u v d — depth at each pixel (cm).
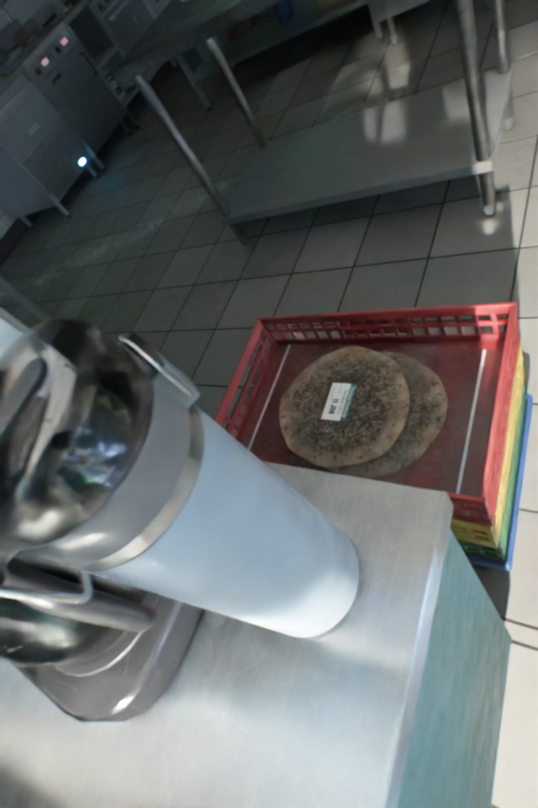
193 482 16.5
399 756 26.7
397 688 27.6
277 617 24.8
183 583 18.6
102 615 25.8
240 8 131.4
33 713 38.8
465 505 75.1
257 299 204.5
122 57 405.9
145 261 276.6
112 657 33.4
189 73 337.7
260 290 206.9
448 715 43.3
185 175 315.9
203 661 34.2
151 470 15.0
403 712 26.9
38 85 361.6
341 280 184.8
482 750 65.2
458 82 179.1
